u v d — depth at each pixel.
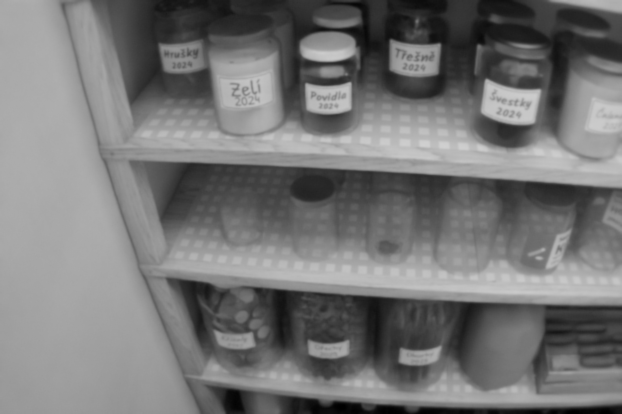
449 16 0.846
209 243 0.863
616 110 0.557
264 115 0.657
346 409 1.384
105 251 0.722
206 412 1.150
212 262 0.831
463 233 0.857
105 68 0.609
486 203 0.911
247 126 0.660
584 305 1.052
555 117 0.694
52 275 0.587
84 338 0.663
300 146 0.655
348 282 0.789
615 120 0.566
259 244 0.858
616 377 0.897
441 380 1.011
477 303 0.935
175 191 0.980
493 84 0.584
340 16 0.688
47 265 0.576
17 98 0.497
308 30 0.901
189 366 1.021
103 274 0.718
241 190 0.966
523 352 0.887
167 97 0.773
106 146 0.681
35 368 0.544
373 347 1.084
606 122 0.569
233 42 0.590
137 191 0.732
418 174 0.982
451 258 0.815
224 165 1.028
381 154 0.635
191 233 0.883
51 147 0.573
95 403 0.685
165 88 0.798
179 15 0.684
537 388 0.968
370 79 0.785
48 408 0.565
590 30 0.608
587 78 0.568
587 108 0.575
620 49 0.561
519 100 0.578
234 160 0.666
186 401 1.066
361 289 0.788
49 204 0.577
